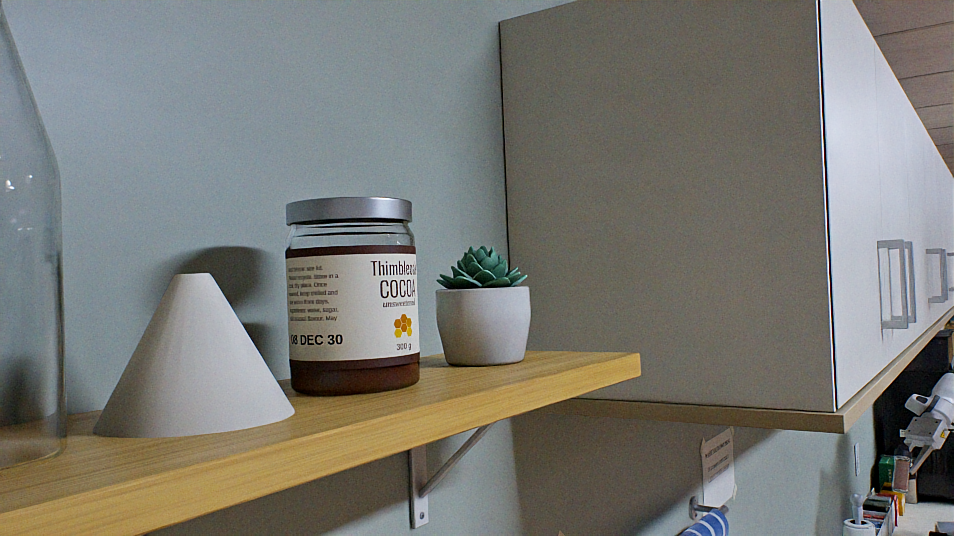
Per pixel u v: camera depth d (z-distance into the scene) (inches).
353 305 19.80
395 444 16.80
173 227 21.43
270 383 17.11
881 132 42.27
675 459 53.03
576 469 40.83
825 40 29.04
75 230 19.17
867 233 36.35
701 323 30.96
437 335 31.24
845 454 107.87
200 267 22.10
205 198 22.33
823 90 28.65
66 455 13.90
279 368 24.36
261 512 23.56
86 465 12.99
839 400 28.56
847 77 33.11
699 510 54.88
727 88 30.28
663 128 31.73
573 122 33.98
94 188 19.61
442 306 26.04
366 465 27.48
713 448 59.79
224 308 17.06
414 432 17.36
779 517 75.99
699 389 31.05
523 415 36.57
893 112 47.64
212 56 22.73
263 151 24.17
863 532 82.07
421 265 30.55
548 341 34.82
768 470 73.31
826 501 95.48
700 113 30.88
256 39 24.12
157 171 21.09
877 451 133.86
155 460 13.14
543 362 26.25
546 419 38.38
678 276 31.46
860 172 35.24
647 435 49.08
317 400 19.42
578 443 41.14
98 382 19.50
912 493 127.36
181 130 21.77
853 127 34.00
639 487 47.68
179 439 14.96
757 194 29.70
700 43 30.84
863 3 74.89
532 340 35.28
